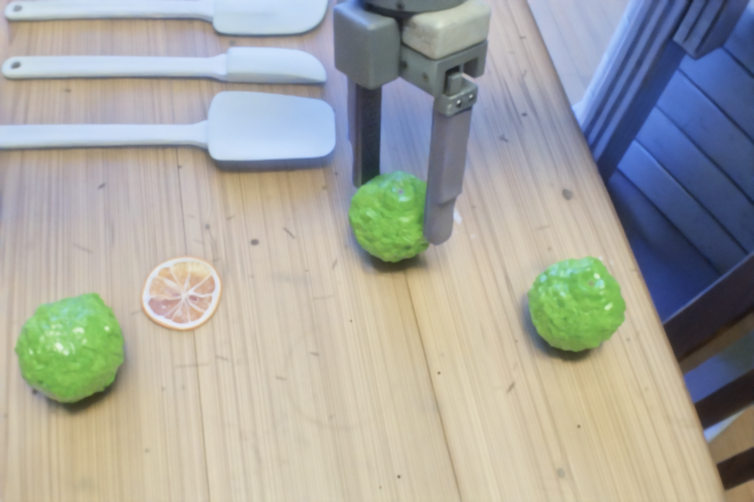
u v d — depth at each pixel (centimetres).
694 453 44.9
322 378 45.3
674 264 115.0
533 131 56.1
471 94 38.8
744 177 101.2
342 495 42.1
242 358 45.5
